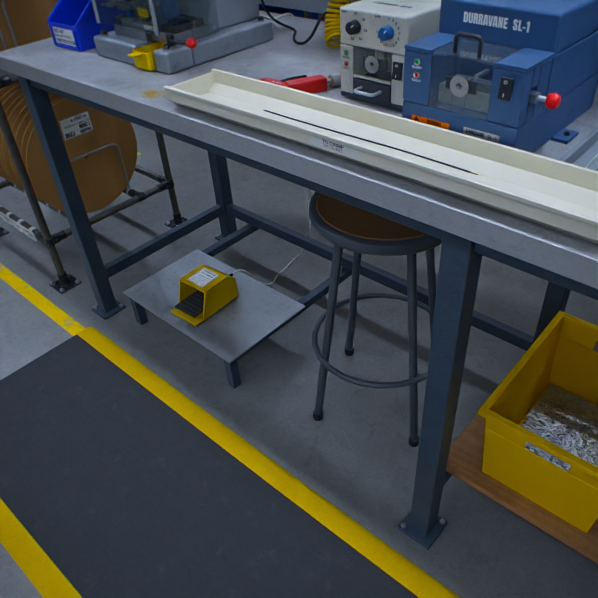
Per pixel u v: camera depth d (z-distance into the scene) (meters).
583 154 0.906
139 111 1.202
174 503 1.487
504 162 0.854
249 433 1.665
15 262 2.401
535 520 1.215
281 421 1.694
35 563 1.374
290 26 1.566
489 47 0.886
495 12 0.857
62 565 1.368
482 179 0.854
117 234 2.534
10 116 2.123
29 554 1.392
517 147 0.858
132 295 1.968
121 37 1.402
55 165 1.733
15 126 2.101
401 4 1.035
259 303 1.905
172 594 1.306
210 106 1.057
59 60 1.452
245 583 1.319
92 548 1.400
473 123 0.873
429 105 0.913
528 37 0.844
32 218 2.680
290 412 1.718
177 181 2.898
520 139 0.855
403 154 0.929
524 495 1.256
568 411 1.406
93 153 2.236
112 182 2.351
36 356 1.952
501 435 1.191
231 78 1.157
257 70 1.306
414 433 1.579
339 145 0.896
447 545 1.378
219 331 1.807
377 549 1.369
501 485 1.284
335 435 1.646
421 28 1.002
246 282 1.997
